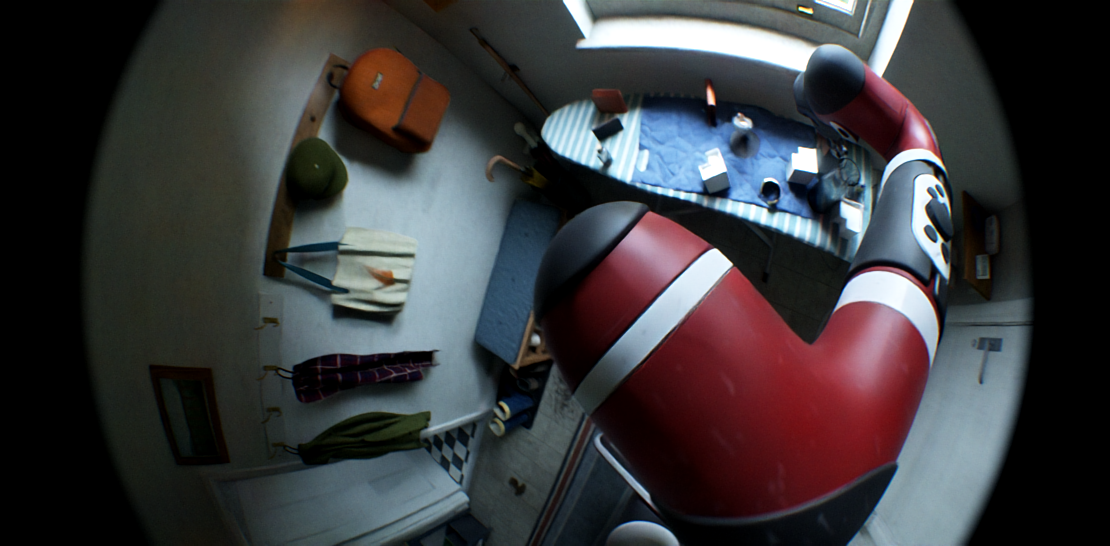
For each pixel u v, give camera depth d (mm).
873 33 220
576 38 761
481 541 1956
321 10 478
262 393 669
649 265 104
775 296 1299
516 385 2020
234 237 524
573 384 123
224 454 475
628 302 102
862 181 485
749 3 433
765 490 67
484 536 1994
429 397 1537
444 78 1025
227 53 273
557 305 122
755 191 667
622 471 279
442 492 2117
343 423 1026
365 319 1080
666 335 94
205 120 307
